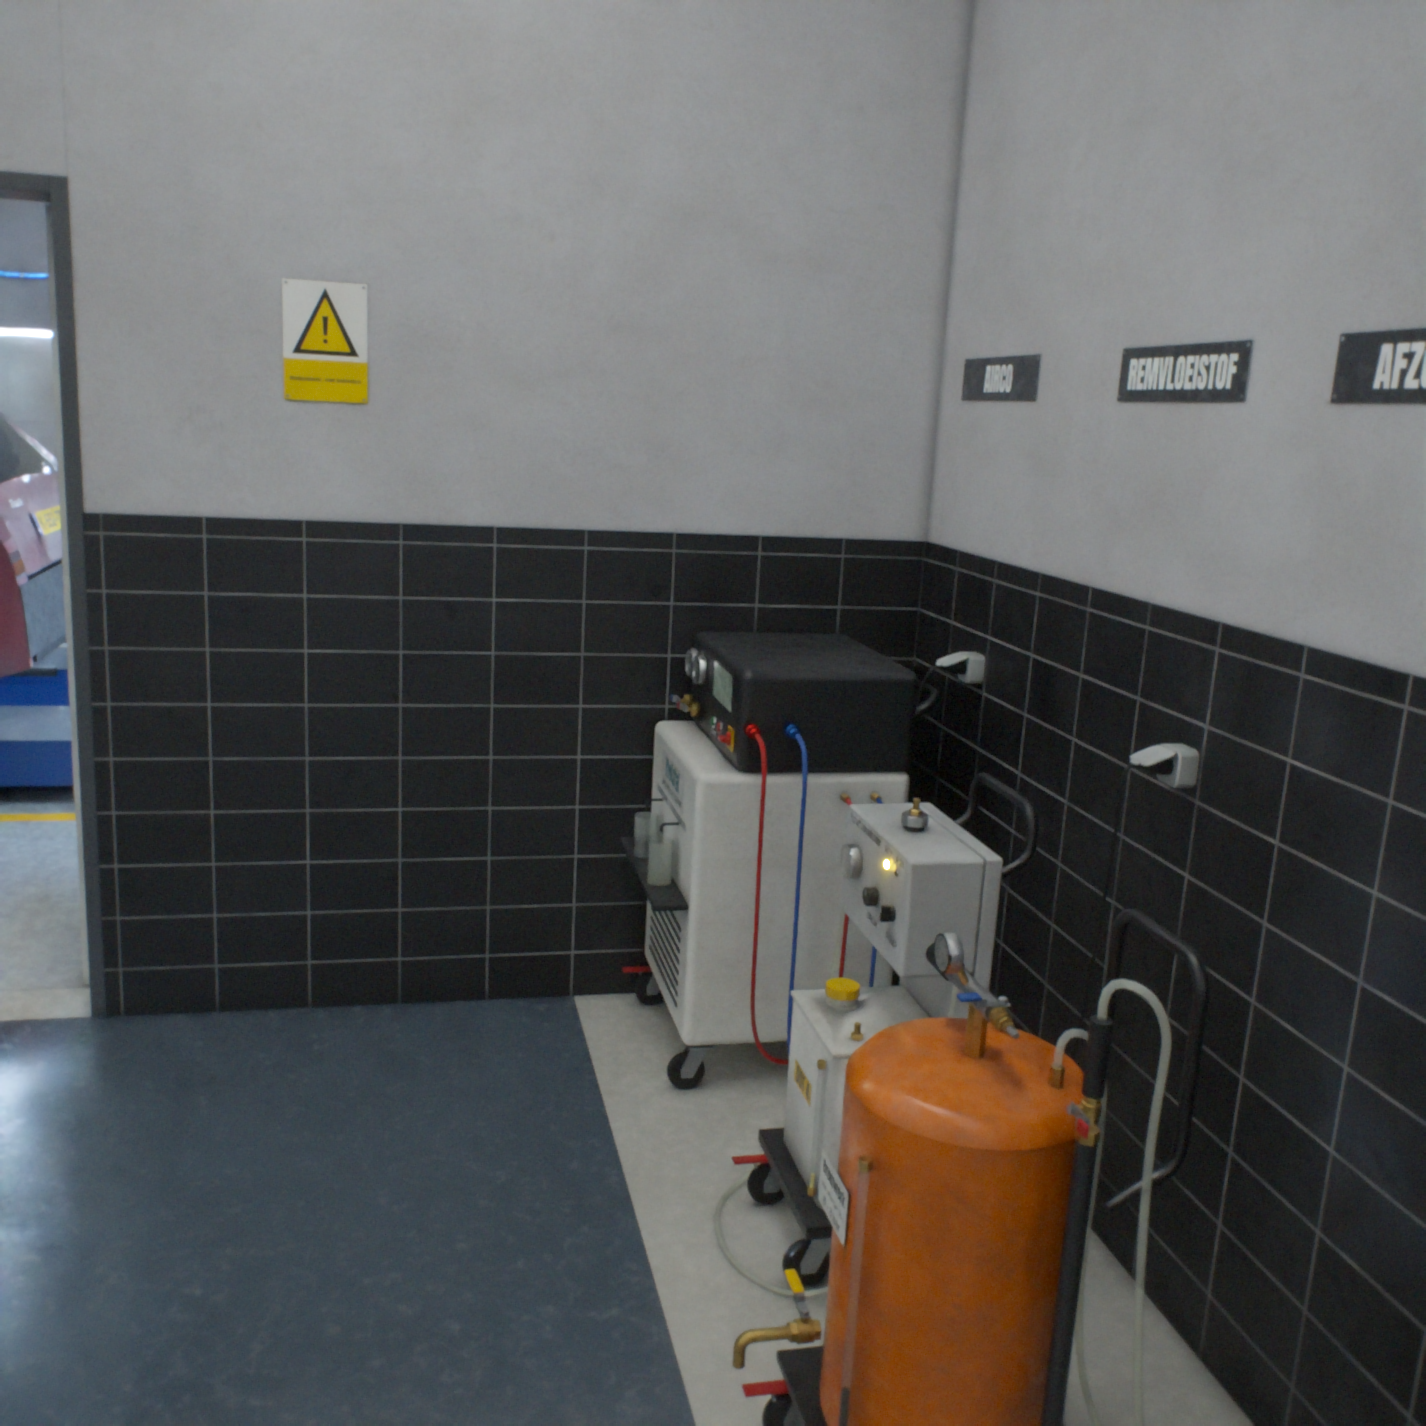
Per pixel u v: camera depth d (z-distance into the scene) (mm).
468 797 3808
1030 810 2627
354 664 3656
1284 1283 2327
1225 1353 2492
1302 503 2300
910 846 2611
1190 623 2612
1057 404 3163
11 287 11215
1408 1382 2040
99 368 3365
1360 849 2147
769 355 3727
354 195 3406
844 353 3773
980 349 3586
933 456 3897
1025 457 3324
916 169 3703
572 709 3818
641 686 3848
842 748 3343
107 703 3538
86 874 3626
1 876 4717
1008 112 3425
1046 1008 3188
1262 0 2413
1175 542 2678
